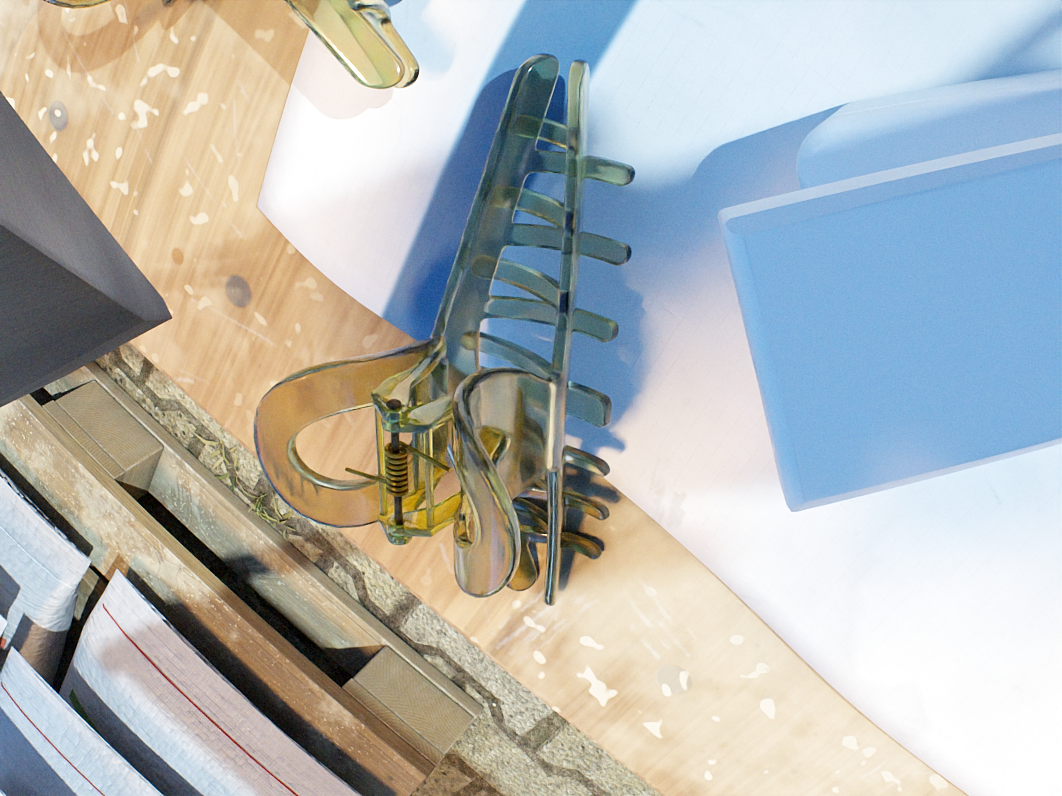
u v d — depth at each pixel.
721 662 0.207
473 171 0.186
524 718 1.328
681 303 0.179
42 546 1.300
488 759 1.389
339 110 0.194
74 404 1.361
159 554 1.293
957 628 0.180
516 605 0.224
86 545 1.364
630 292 0.183
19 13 0.224
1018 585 0.172
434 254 0.197
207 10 0.200
